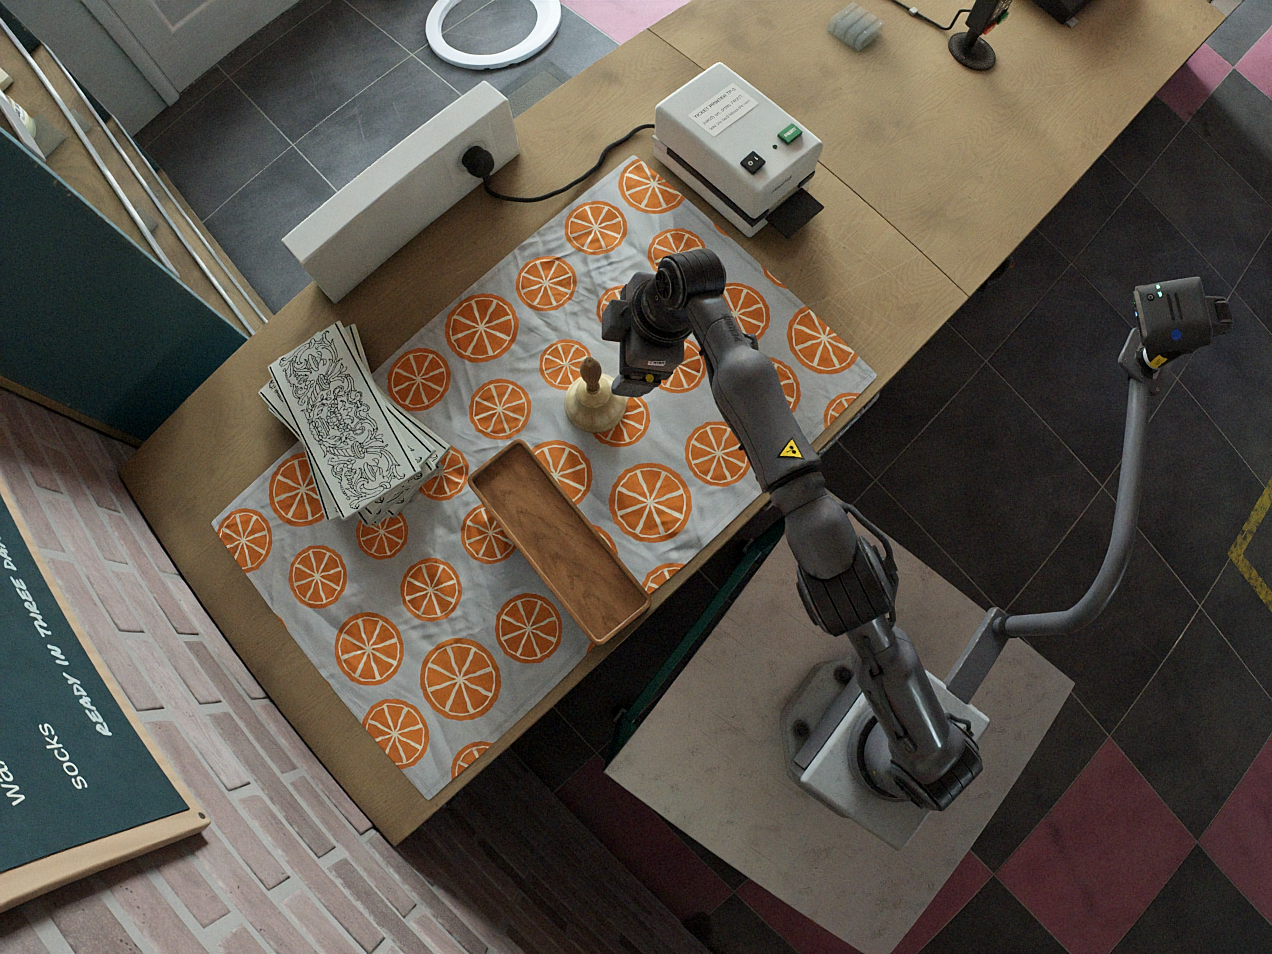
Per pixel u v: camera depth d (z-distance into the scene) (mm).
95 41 1853
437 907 858
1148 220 2125
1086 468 1955
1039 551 1908
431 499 985
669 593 959
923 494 1944
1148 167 2171
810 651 1094
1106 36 1161
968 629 1096
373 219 963
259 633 952
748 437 628
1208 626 1851
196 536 980
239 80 2271
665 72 1125
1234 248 2109
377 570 968
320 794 858
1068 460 1959
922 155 1092
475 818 1234
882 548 1124
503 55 2219
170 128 2238
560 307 1040
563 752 1822
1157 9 1182
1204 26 1175
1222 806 1739
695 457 994
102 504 891
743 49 1136
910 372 2014
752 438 623
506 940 936
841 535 591
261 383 1025
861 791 886
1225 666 1824
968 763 721
